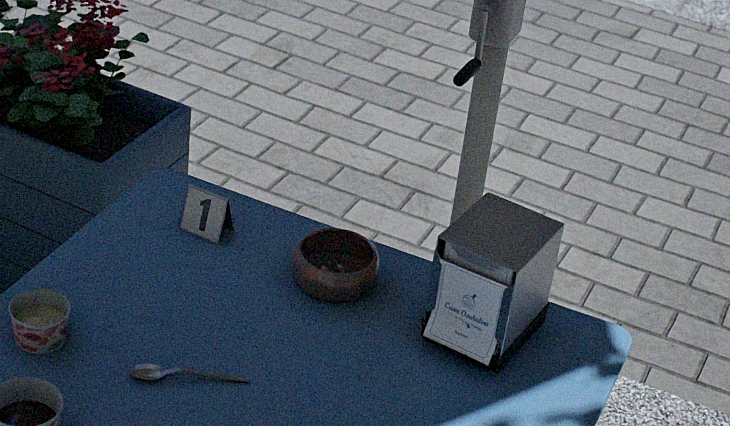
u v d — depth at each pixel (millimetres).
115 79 2589
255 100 3569
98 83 2614
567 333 1627
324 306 1619
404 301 1648
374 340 1572
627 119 3725
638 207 3317
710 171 3519
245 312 1589
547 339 1612
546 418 1482
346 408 1459
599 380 1552
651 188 3406
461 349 1536
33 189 2490
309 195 3190
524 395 1514
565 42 4126
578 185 3378
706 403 2665
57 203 2474
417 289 1673
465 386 1516
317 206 3152
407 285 1678
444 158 3420
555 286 2977
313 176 3268
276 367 1506
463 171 1989
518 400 1505
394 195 3236
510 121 3636
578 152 3528
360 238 1685
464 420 1464
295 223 1771
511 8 1836
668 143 3629
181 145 2642
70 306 1554
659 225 3253
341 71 3777
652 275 3057
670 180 3453
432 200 3236
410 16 4159
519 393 1516
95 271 1621
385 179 3296
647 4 4465
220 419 1417
